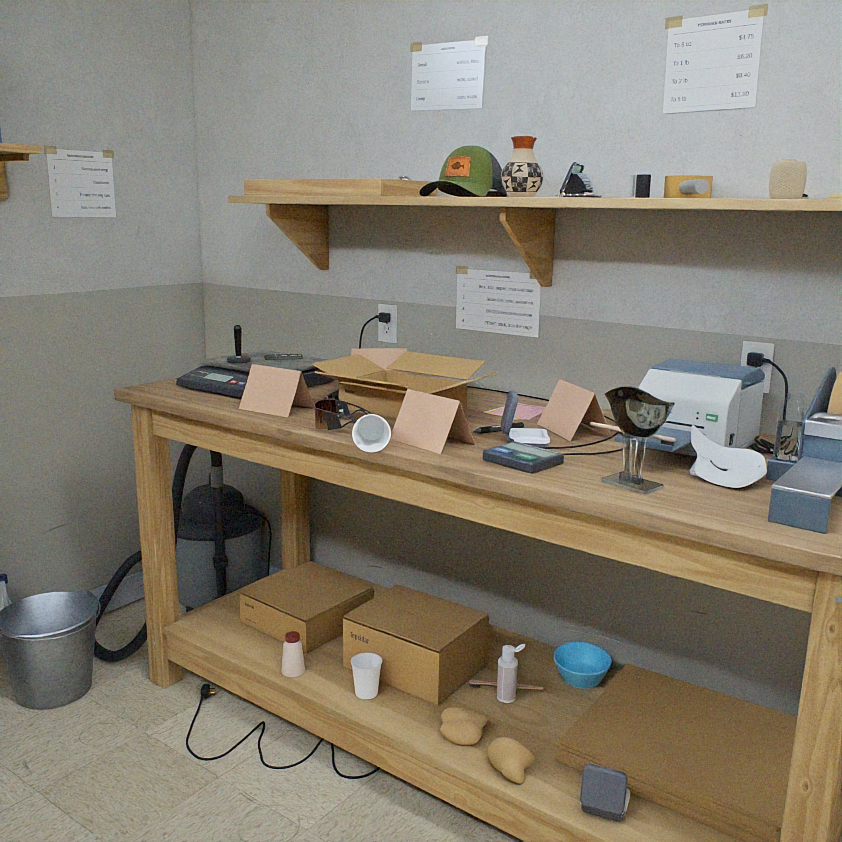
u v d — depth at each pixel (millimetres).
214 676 2346
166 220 2896
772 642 2048
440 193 2377
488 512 1675
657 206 1726
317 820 1963
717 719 1936
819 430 1510
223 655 2292
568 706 2084
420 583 2700
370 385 2035
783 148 1828
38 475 2665
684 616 2174
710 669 2158
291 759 2179
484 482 1610
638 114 2002
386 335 2585
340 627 2404
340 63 2501
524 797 1757
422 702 2090
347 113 2521
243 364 2336
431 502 1758
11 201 2460
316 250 2619
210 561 2844
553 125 2136
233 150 2838
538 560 2412
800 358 1888
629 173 2042
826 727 1337
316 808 2003
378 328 2599
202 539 2810
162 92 2804
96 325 2745
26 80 2440
